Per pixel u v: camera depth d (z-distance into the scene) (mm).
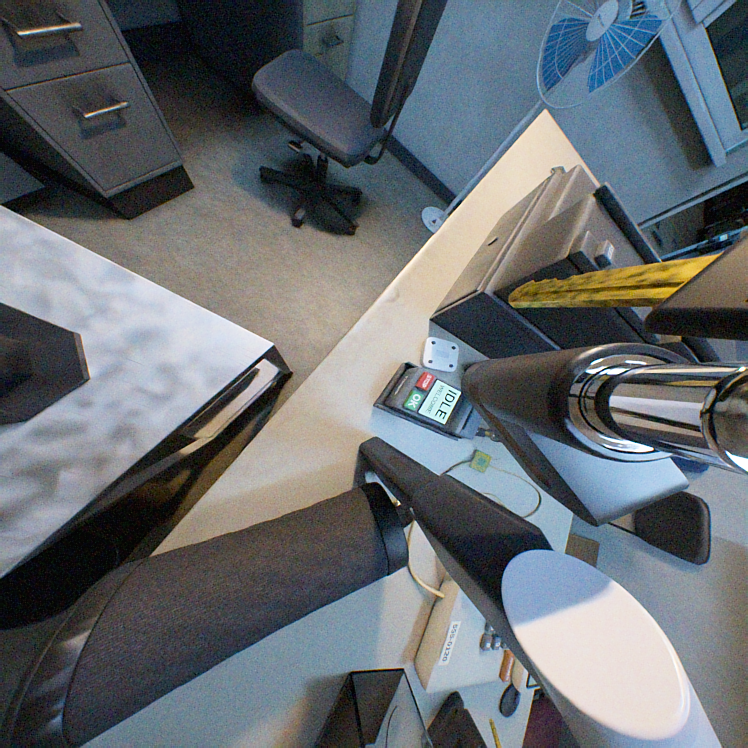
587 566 63
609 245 163
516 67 1023
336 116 814
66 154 622
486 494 315
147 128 718
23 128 569
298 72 764
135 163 756
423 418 245
